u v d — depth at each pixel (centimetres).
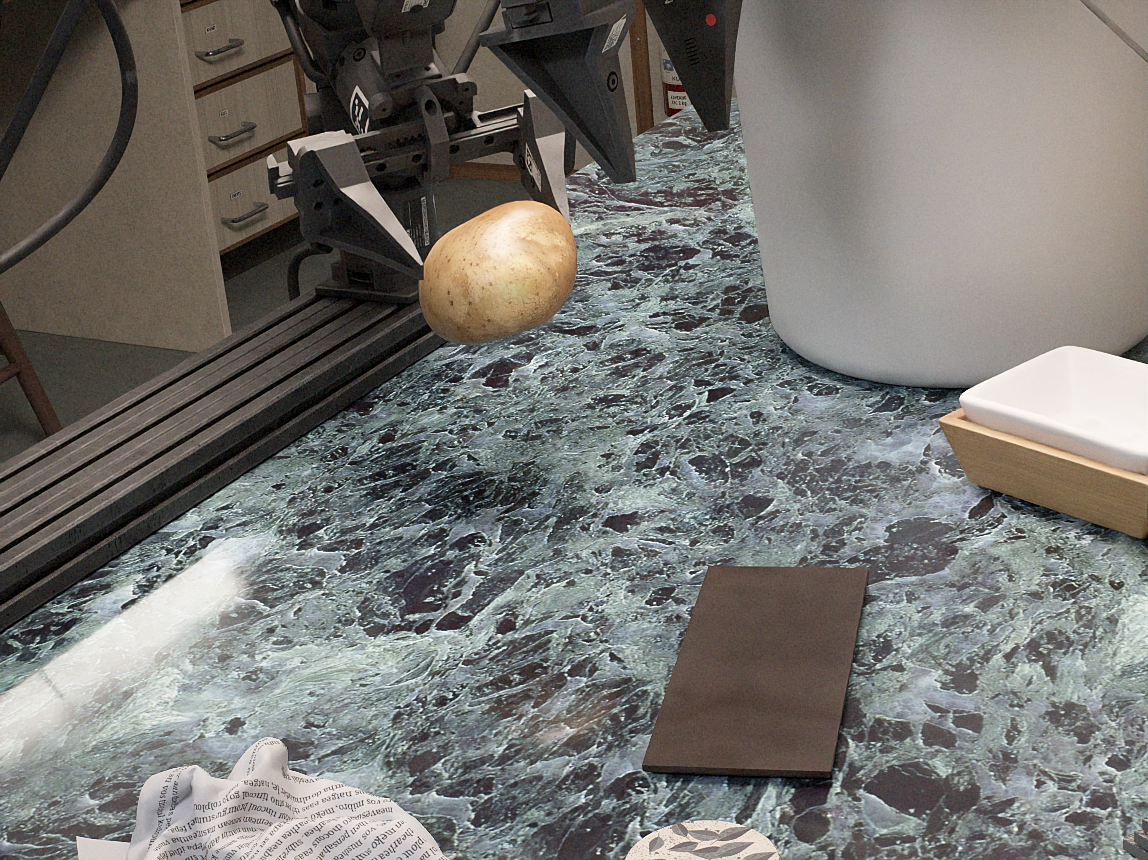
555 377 125.3
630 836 81.0
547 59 90.0
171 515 111.0
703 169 162.2
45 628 101.2
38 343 398.5
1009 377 106.5
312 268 425.6
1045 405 107.4
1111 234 114.7
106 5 96.7
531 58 89.8
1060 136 110.7
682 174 161.4
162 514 110.3
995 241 112.9
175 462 110.8
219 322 380.7
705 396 120.6
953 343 115.8
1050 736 84.9
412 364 129.3
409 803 84.5
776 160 117.6
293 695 93.2
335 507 111.1
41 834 84.7
